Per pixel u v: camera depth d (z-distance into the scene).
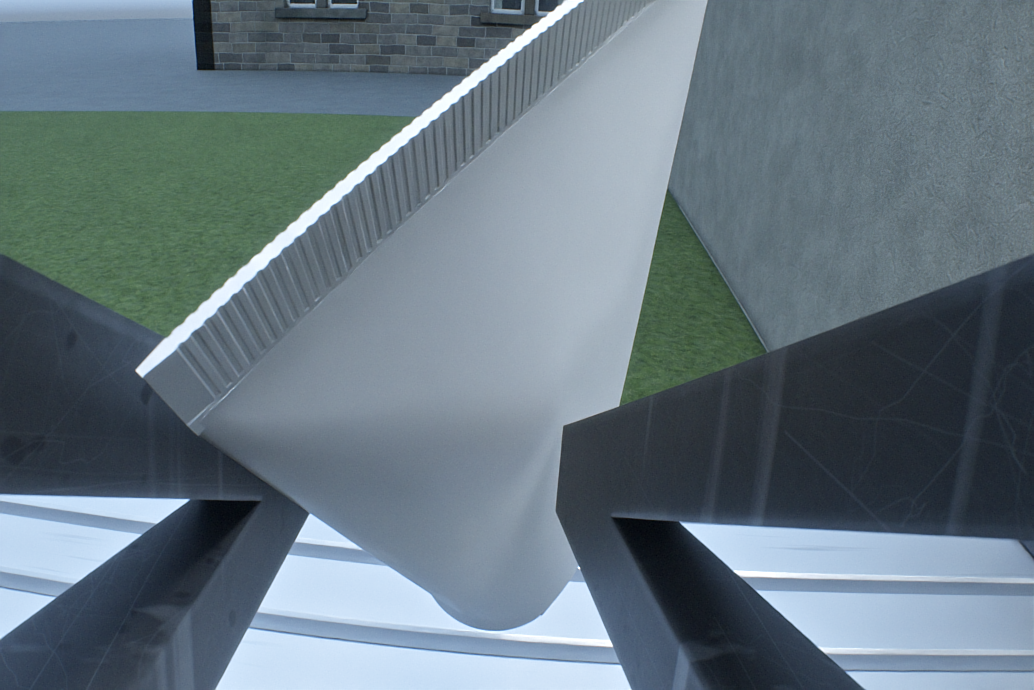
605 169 0.063
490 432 0.067
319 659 0.233
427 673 0.232
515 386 0.066
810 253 1.846
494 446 0.069
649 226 0.077
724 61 2.841
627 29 0.055
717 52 2.964
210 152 4.355
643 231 0.075
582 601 0.266
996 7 1.046
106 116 5.674
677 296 2.500
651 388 1.894
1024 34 0.977
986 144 1.075
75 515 0.292
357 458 0.053
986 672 0.234
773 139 2.192
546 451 0.081
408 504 0.065
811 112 1.870
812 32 1.869
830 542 0.300
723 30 2.869
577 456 0.072
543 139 0.053
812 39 1.869
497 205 0.052
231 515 0.056
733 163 2.658
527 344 0.064
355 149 4.528
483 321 0.057
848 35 1.631
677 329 2.246
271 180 3.721
